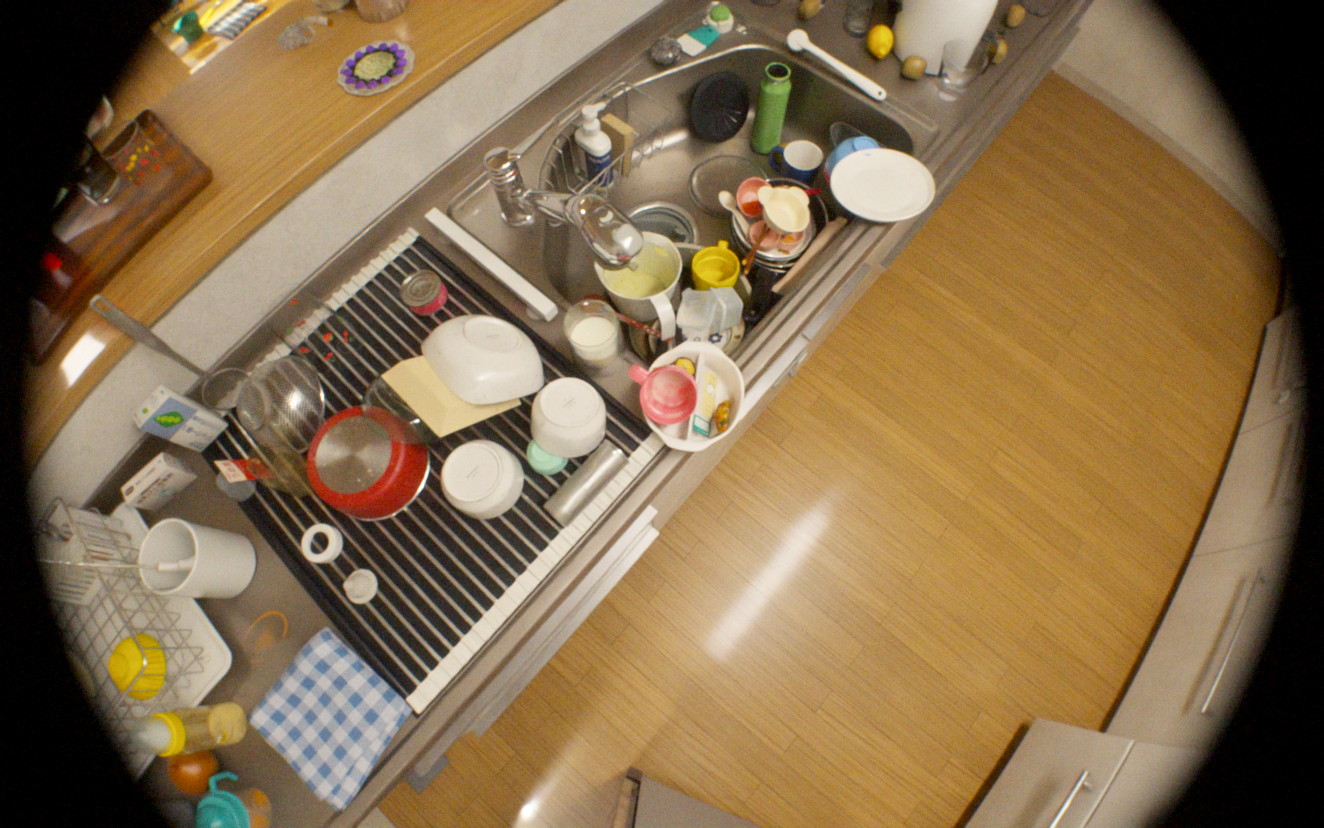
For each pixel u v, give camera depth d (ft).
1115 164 6.872
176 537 2.298
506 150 2.790
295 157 2.351
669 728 4.746
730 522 5.333
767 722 4.758
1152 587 5.075
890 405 5.721
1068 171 6.799
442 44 2.579
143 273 2.164
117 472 2.488
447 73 2.603
